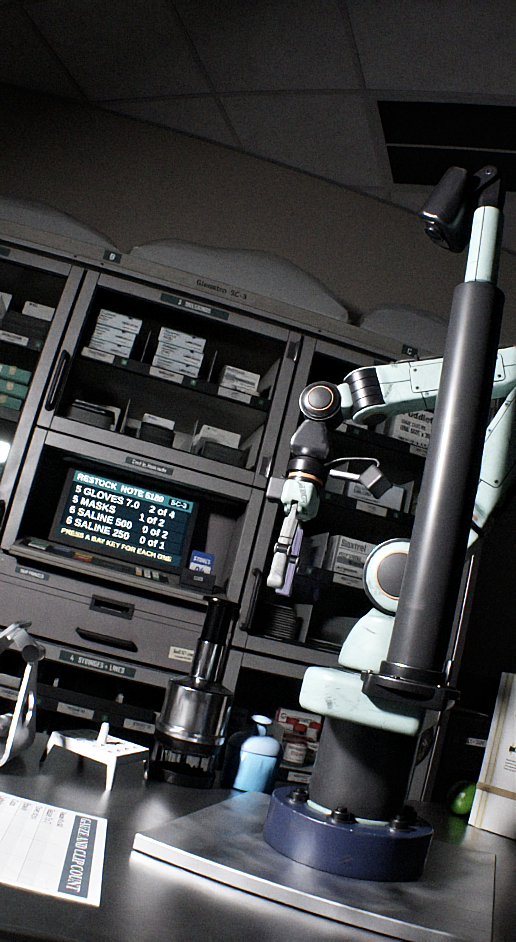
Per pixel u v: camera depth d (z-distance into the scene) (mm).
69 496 1975
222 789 901
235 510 2197
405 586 620
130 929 422
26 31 2400
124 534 1979
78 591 1791
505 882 695
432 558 610
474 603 2837
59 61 2548
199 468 1918
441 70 2208
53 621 1764
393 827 630
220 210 2872
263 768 923
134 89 2662
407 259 3037
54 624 1763
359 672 684
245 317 2021
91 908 440
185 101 2681
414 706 584
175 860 569
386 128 2581
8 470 1801
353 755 654
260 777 920
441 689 566
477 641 2813
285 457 1978
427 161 2712
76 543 1931
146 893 493
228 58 2391
